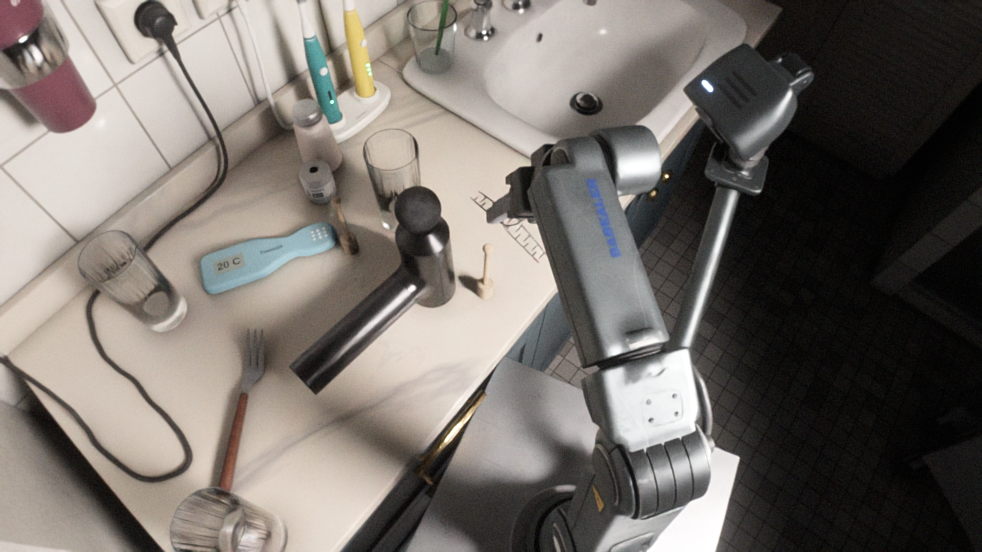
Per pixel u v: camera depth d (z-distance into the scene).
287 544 0.567
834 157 2.014
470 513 0.723
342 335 0.606
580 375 1.573
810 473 1.450
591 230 0.340
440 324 0.697
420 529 0.712
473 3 0.894
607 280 0.331
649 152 0.364
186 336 0.677
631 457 0.314
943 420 1.458
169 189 0.734
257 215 0.769
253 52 0.742
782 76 0.480
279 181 0.799
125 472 0.590
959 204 1.376
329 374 0.598
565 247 0.335
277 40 0.763
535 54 1.037
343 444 0.621
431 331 0.692
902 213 1.842
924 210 1.630
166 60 0.643
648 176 0.368
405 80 0.899
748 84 0.471
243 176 0.802
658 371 0.317
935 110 1.623
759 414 1.529
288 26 0.764
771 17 1.031
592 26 1.120
